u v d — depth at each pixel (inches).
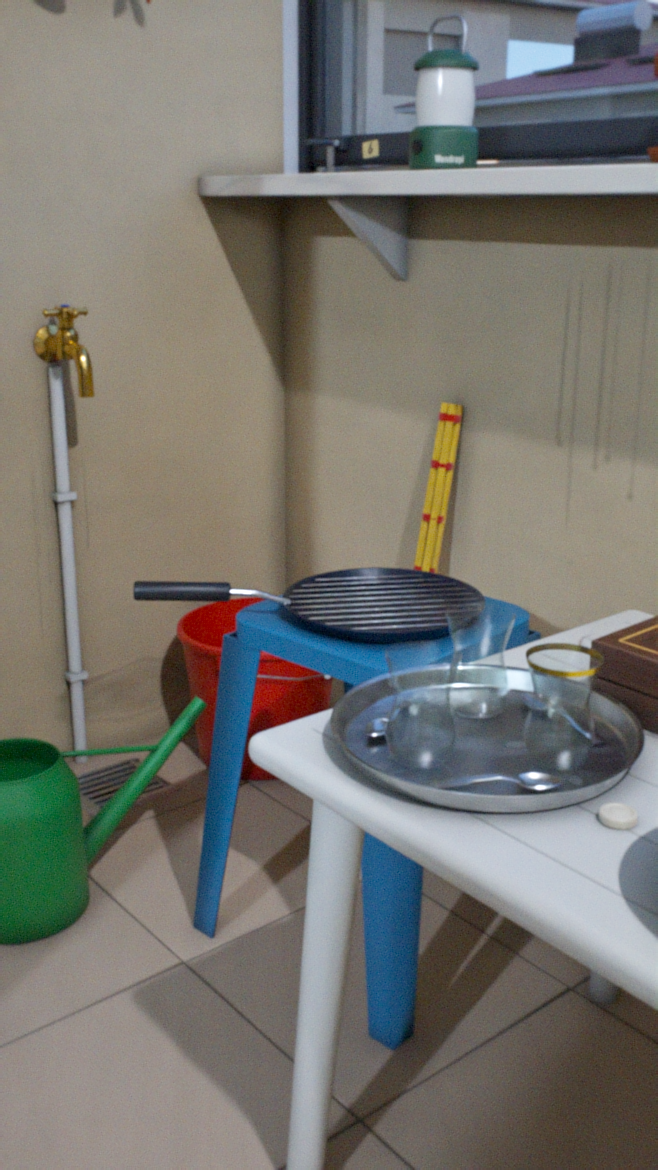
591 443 60.22
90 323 69.48
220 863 56.48
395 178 58.39
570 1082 48.48
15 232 65.22
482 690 40.91
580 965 55.96
